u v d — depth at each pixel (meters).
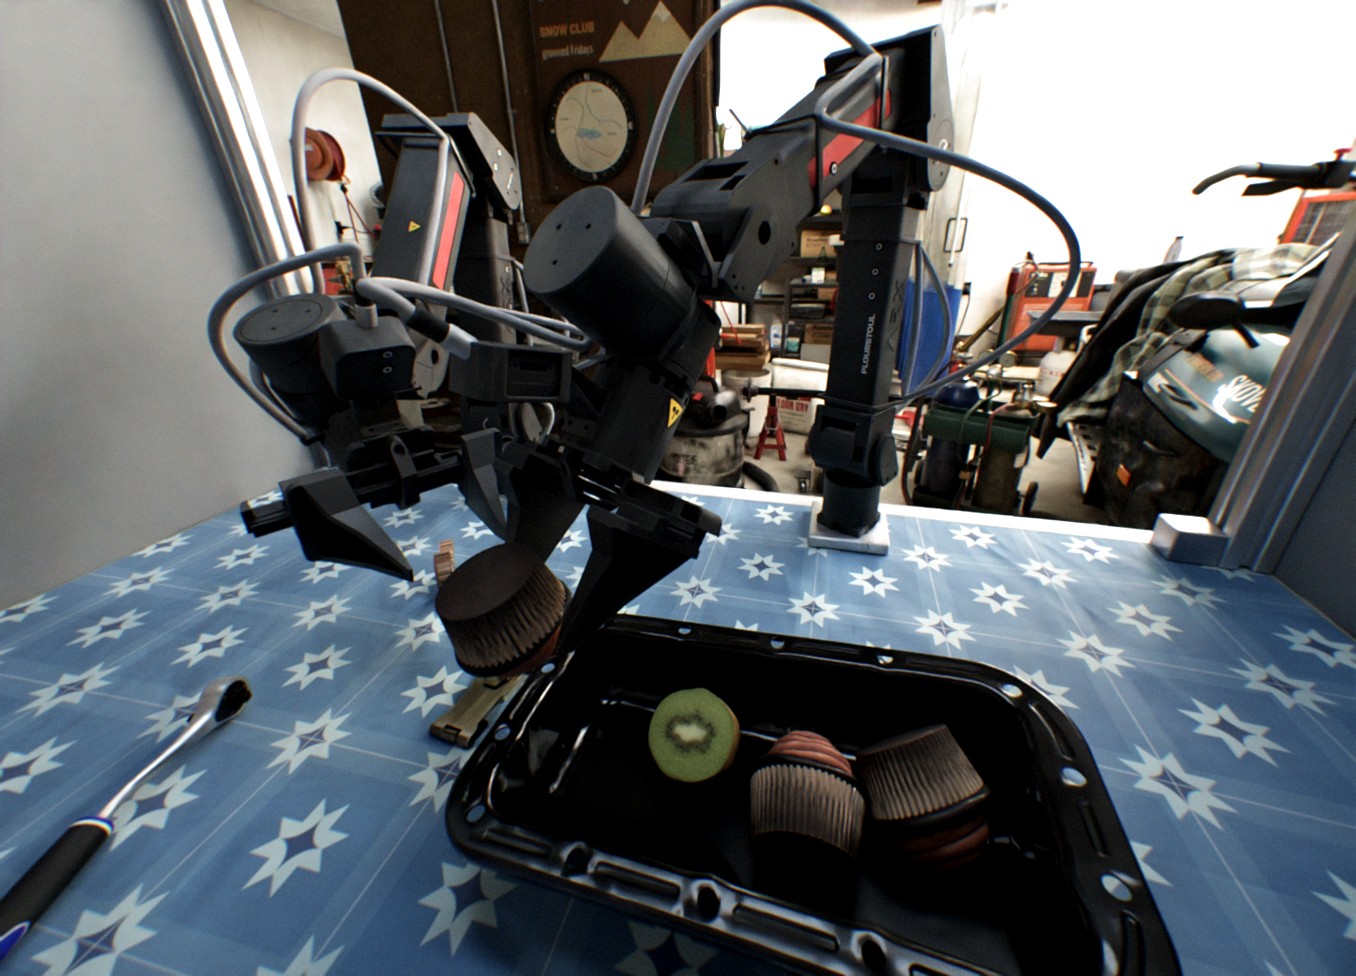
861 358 0.512
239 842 0.328
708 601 0.517
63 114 0.551
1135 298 2.058
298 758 0.375
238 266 0.698
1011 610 0.496
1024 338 0.433
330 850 0.321
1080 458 1.895
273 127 4.400
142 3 0.603
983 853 0.284
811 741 0.307
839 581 0.541
